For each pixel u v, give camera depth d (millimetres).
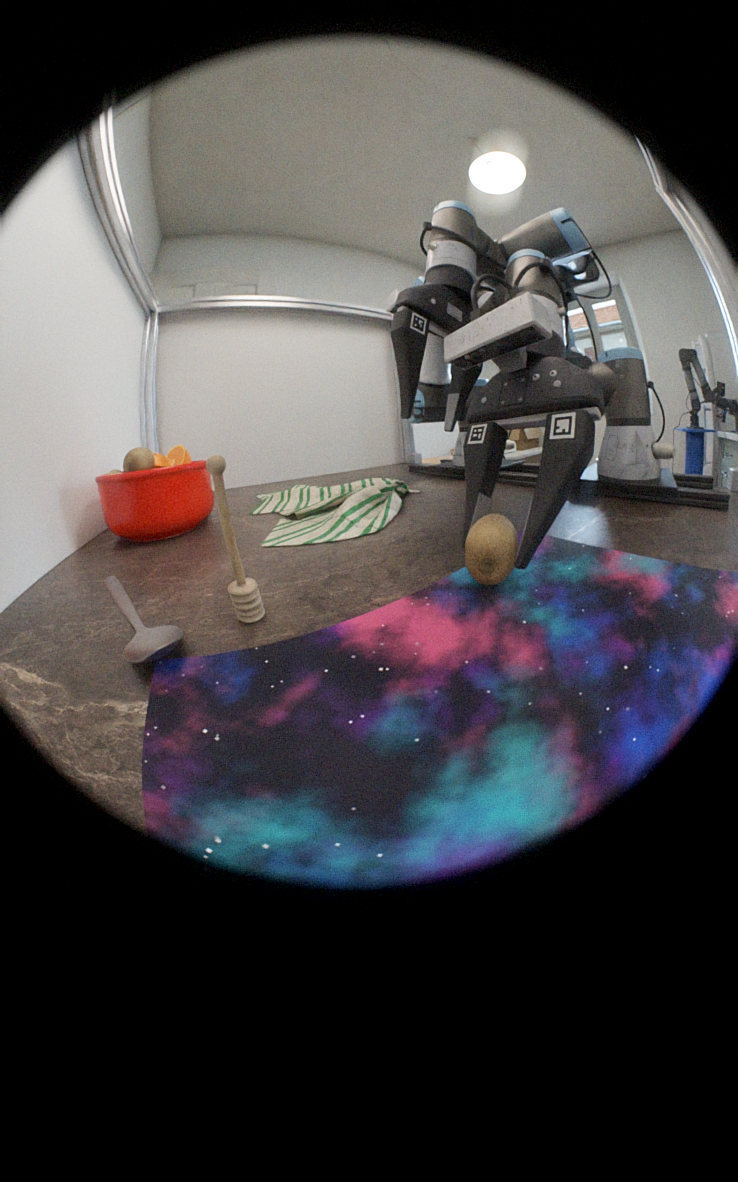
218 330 649
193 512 306
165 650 78
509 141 393
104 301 269
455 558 200
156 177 470
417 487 505
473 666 84
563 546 168
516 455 1600
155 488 259
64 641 62
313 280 1524
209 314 629
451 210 202
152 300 464
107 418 352
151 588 160
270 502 466
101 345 298
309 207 1129
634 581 88
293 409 772
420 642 109
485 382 525
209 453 666
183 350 607
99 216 131
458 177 811
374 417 901
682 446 809
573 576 125
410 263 1882
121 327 371
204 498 332
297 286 1479
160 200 660
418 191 995
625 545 134
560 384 129
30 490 127
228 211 995
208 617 136
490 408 188
